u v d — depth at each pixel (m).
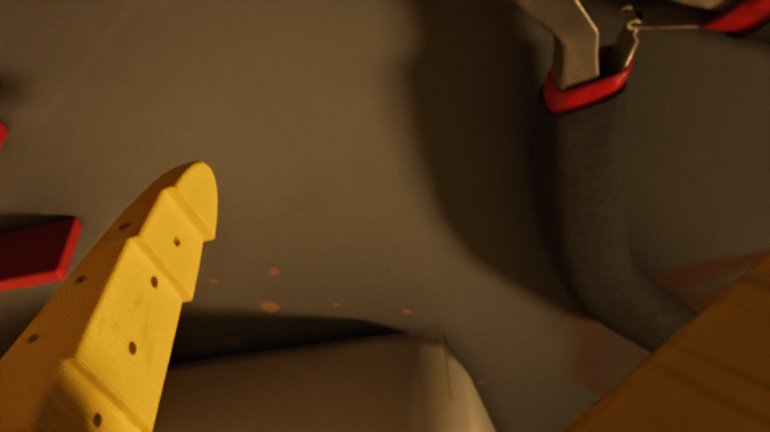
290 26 0.119
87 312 0.092
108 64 0.132
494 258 0.143
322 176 0.139
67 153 0.149
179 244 0.106
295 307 0.165
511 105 0.121
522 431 0.177
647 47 0.110
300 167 0.138
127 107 0.137
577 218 0.117
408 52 0.118
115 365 0.092
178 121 0.137
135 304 0.098
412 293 0.154
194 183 0.109
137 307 0.098
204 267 0.163
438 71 0.119
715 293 0.137
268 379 0.166
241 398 0.166
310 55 0.122
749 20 0.093
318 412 0.154
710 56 0.109
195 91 0.132
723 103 0.113
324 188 0.140
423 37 0.116
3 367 0.093
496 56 0.116
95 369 0.089
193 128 0.137
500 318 0.153
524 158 0.127
